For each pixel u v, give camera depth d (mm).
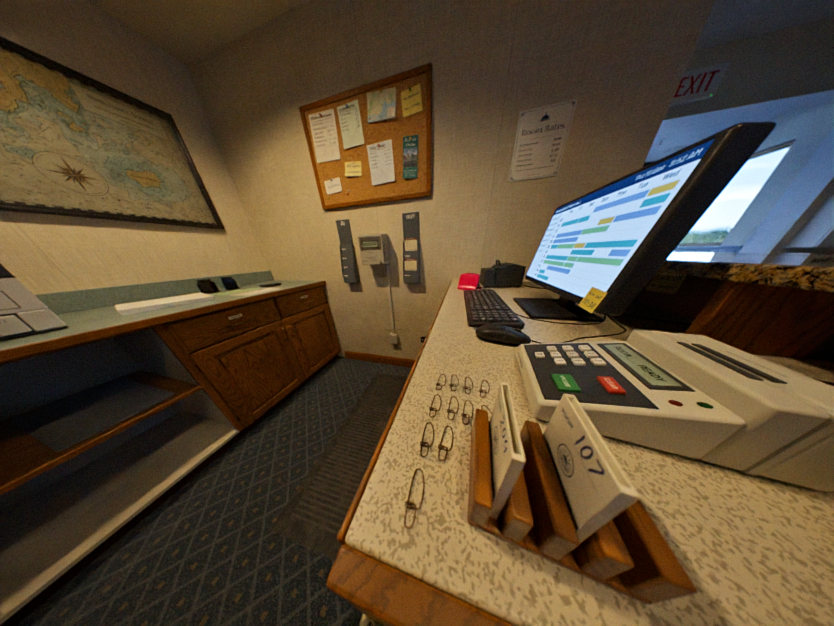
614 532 99
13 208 673
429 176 967
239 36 930
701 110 1561
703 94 1500
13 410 710
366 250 1161
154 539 694
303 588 578
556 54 698
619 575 105
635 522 102
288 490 823
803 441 128
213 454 956
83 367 837
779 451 137
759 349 305
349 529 133
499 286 932
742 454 146
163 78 985
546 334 415
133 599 571
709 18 1238
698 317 319
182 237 1102
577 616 98
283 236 1412
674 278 520
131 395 791
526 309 553
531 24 683
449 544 124
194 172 1107
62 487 779
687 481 151
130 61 888
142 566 633
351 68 872
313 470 895
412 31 768
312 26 843
